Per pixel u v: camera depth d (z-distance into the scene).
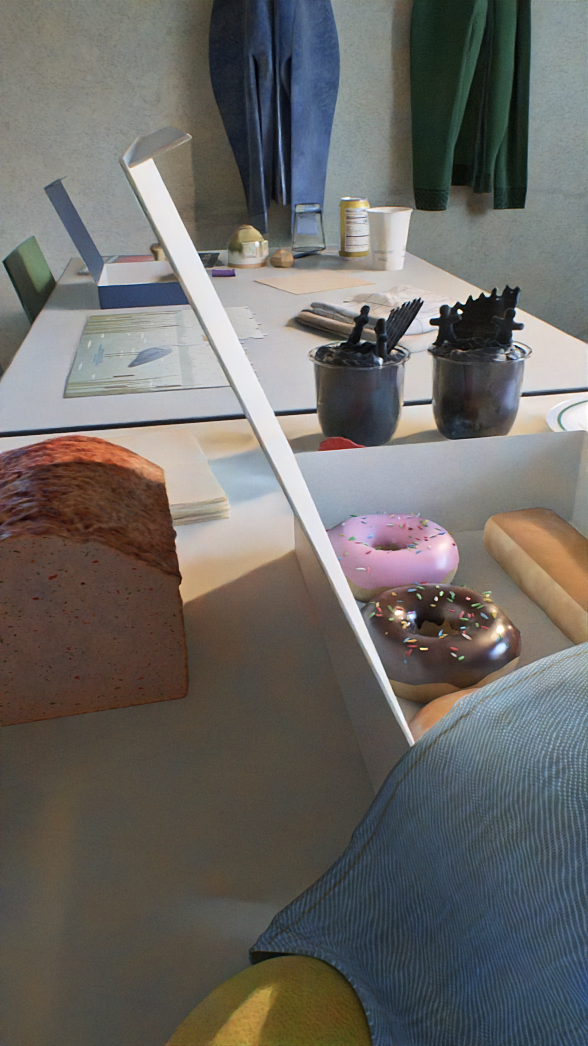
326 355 0.731
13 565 0.381
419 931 0.285
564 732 0.217
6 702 0.412
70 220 1.357
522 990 0.253
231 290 1.465
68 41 1.863
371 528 0.541
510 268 2.254
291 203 1.956
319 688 0.439
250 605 0.516
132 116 1.947
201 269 0.411
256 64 1.883
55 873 0.336
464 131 2.047
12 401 0.909
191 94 1.947
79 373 0.997
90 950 0.304
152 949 0.304
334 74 1.968
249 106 1.860
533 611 0.499
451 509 0.586
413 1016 0.269
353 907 0.298
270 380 0.957
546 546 0.501
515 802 0.229
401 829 0.285
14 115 1.909
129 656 0.416
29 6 1.824
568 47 2.035
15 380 0.984
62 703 0.420
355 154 2.063
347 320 1.147
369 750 0.374
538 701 0.235
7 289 2.070
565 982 0.235
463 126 2.044
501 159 2.048
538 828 0.221
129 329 1.201
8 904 0.323
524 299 2.299
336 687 0.439
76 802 0.370
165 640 0.416
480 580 0.534
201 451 0.758
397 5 1.936
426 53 1.937
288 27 1.815
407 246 2.183
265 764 0.389
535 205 2.190
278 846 0.345
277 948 0.260
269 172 1.956
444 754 0.261
